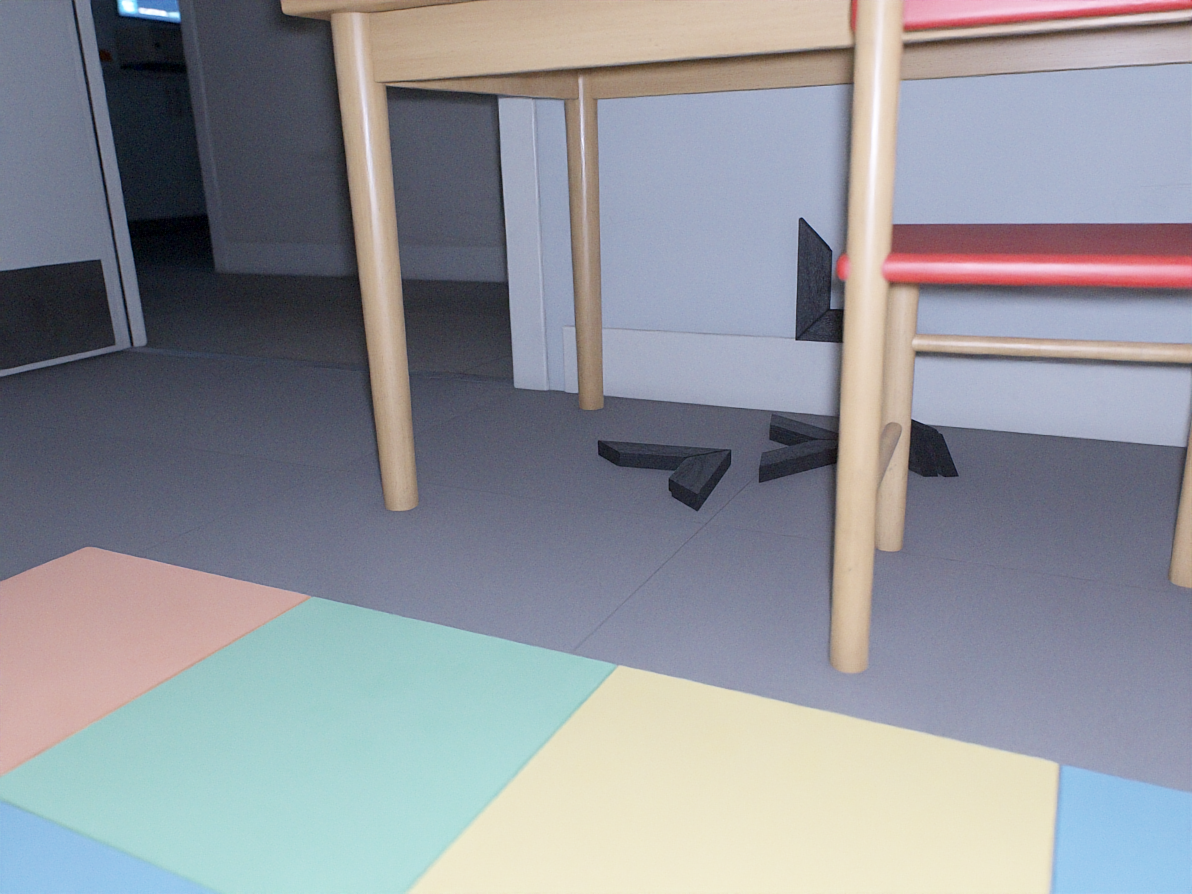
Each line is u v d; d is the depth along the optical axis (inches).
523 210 60.11
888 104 23.56
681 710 26.08
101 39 229.08
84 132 75.76
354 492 44.82
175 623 32.03
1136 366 47.21
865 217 24.37
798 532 38.43
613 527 39.58
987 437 49.97
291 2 35.97
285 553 38.04
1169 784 22.77
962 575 34.13
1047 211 47.55
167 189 222.10
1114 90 44.96
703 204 55.33
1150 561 34.75
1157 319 46.68
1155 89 44.24
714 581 34.31
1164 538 36.70
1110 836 20.84
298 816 22.34
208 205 137.59
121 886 20.34
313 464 49.21
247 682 28.22
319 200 129.00
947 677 27.64
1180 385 46.59
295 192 130.47
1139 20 25.86
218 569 36.74
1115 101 45.06
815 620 31.23
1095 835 20.88
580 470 46.88
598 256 55.64
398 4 34.88
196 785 23.59
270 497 44.53
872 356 25.33
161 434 55.72
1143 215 45.78
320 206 129.20
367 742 25.11
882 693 26.94
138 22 237.24
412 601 33.53
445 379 67.25
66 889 20.31
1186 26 40.31
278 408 60.79
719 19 30.77
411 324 90.42
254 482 46.71
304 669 28.84
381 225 38.70
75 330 76.60
